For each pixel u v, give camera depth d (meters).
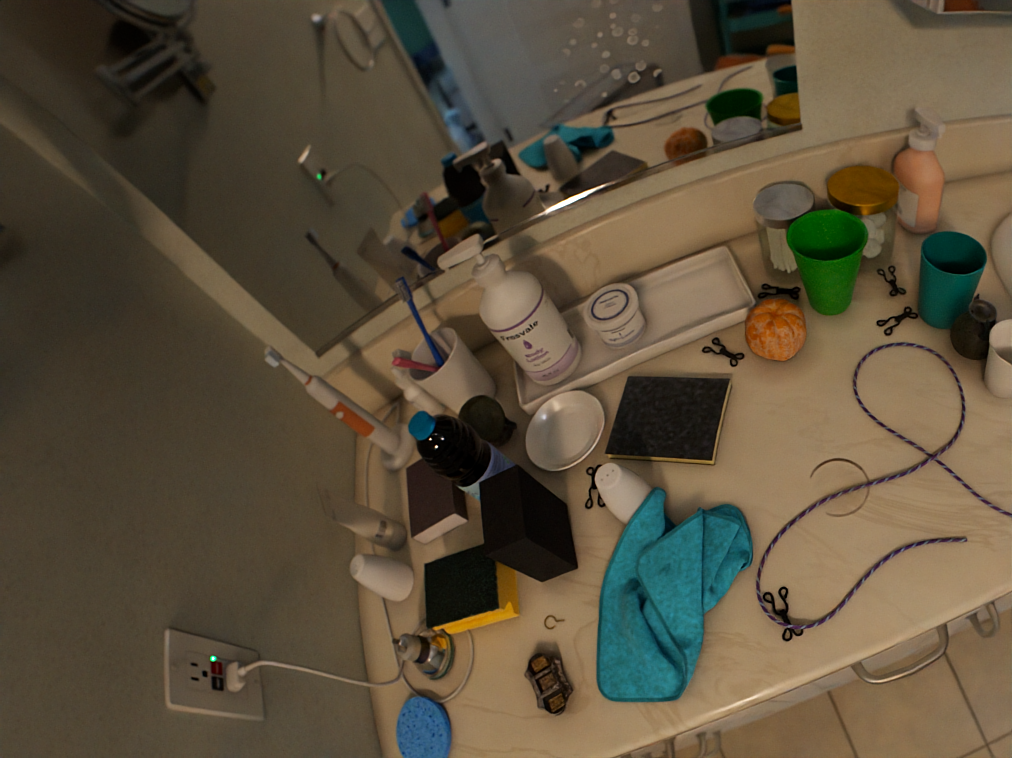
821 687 1.080
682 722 0.457
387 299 0.462
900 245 0.631
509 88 0.339
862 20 0.420
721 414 0.541
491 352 0.595
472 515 0.523
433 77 0.283
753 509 0.519
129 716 0.144
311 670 0.317
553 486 0.531
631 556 0.494
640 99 0.420
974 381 0.563
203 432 0.281
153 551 0.203
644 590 0.474
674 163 0.509
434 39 0.250
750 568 0.501
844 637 0.480
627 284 0.593
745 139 0.517
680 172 0.531
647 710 0.460
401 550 0.511
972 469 0.530
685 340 0.576
